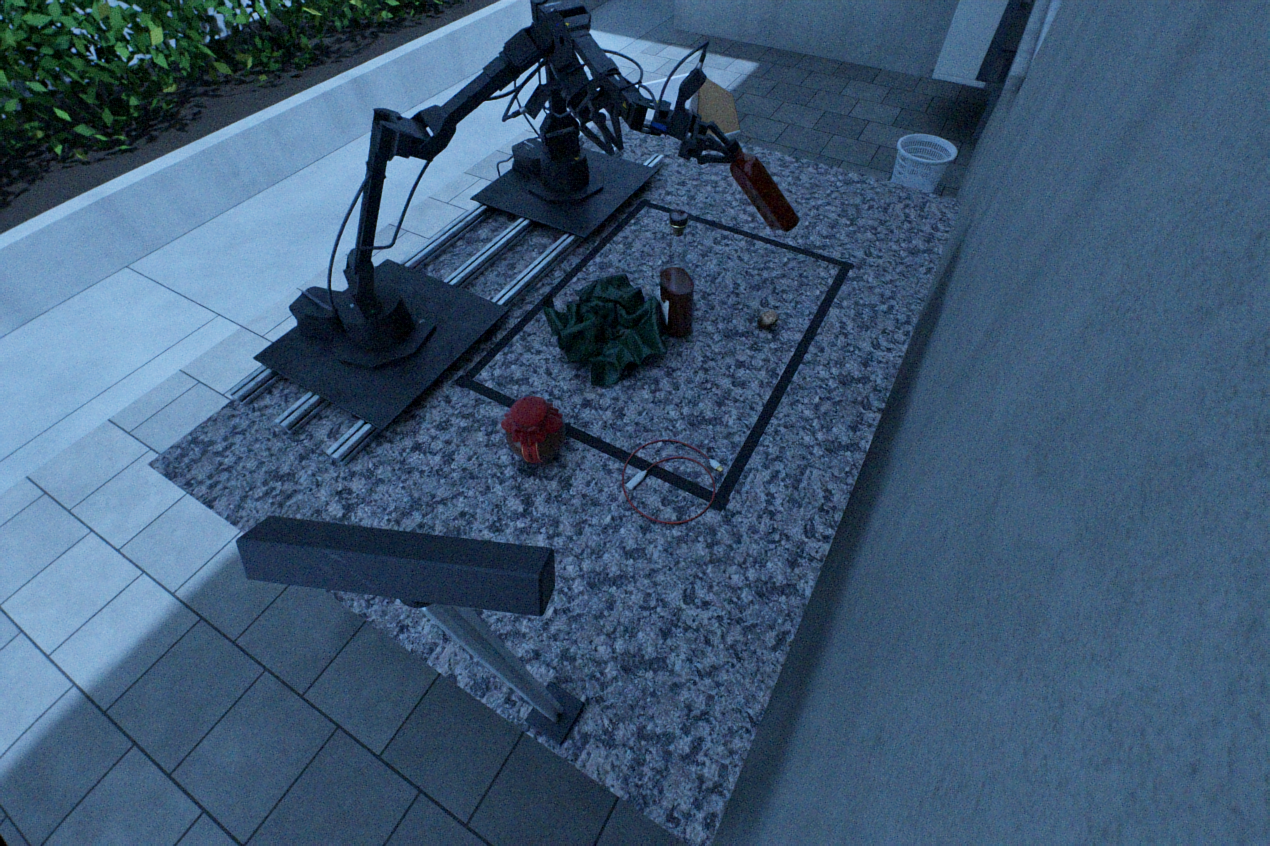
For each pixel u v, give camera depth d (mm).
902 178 2822
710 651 785
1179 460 207
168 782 1359
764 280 1288
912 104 3660
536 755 1394
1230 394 195
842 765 464
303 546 280
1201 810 138
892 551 651
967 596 357
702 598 832
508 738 1417
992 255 870
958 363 759
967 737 274
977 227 1264
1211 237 253
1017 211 814
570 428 1029
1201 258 254
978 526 395
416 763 1383
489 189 1473
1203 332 227
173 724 1438
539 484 956
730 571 858
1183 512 193
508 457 990
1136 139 419
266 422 1042
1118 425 263
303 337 1131
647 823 1306
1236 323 209
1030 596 275
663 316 1154
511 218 1451
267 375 1080
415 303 1179
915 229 1411
